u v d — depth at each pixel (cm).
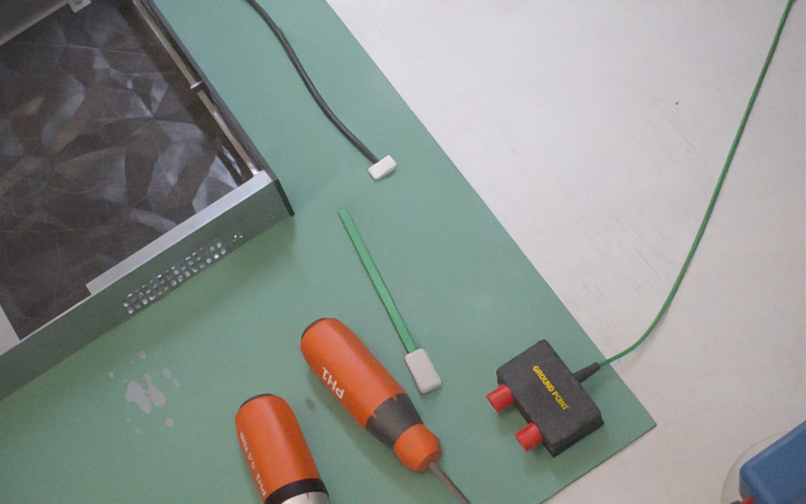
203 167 104.6
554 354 93.3
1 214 105.7
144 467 96.4
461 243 99.4
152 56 109.2
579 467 92.1
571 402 91.9
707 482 90.6
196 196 103.8
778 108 100.1
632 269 97.1
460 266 98.8
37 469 97.5
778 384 92.4
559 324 96.1
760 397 92.3
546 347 93.6
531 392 92.5
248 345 98.8
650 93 102.1
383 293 98.4
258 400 93.8
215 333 99.5
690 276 96.2
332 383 94.6
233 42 108.8
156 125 106.7
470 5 107.2
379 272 99.5
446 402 95.1
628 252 97.6
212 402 97.5
